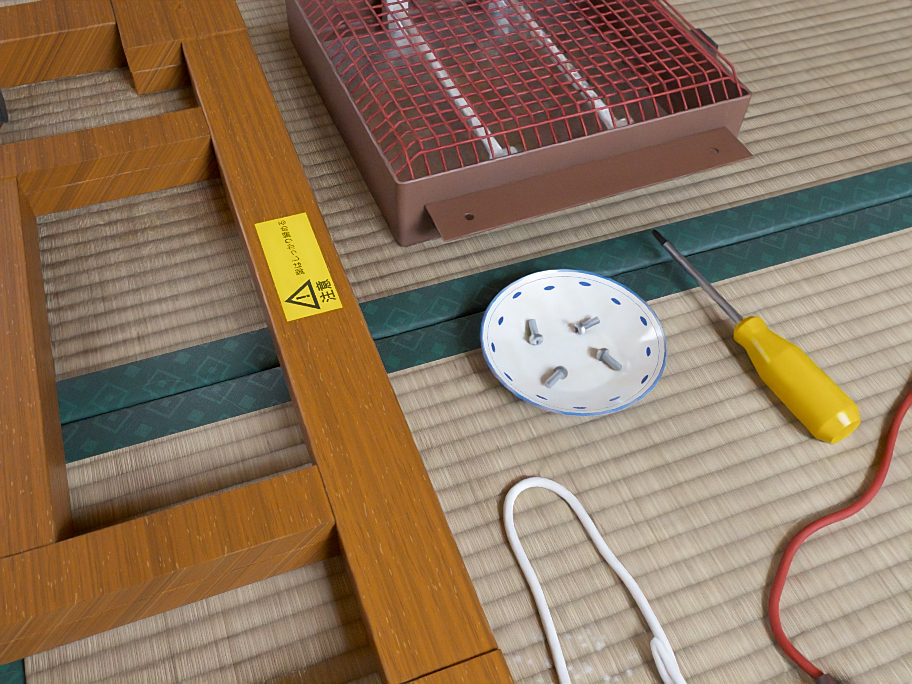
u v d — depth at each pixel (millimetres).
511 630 465
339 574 481
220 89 677
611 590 480
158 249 630
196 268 619
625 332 579
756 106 755
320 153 700
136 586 431
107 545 442
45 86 744
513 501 507
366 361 518
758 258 641
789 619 473
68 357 568
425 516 457
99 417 540
